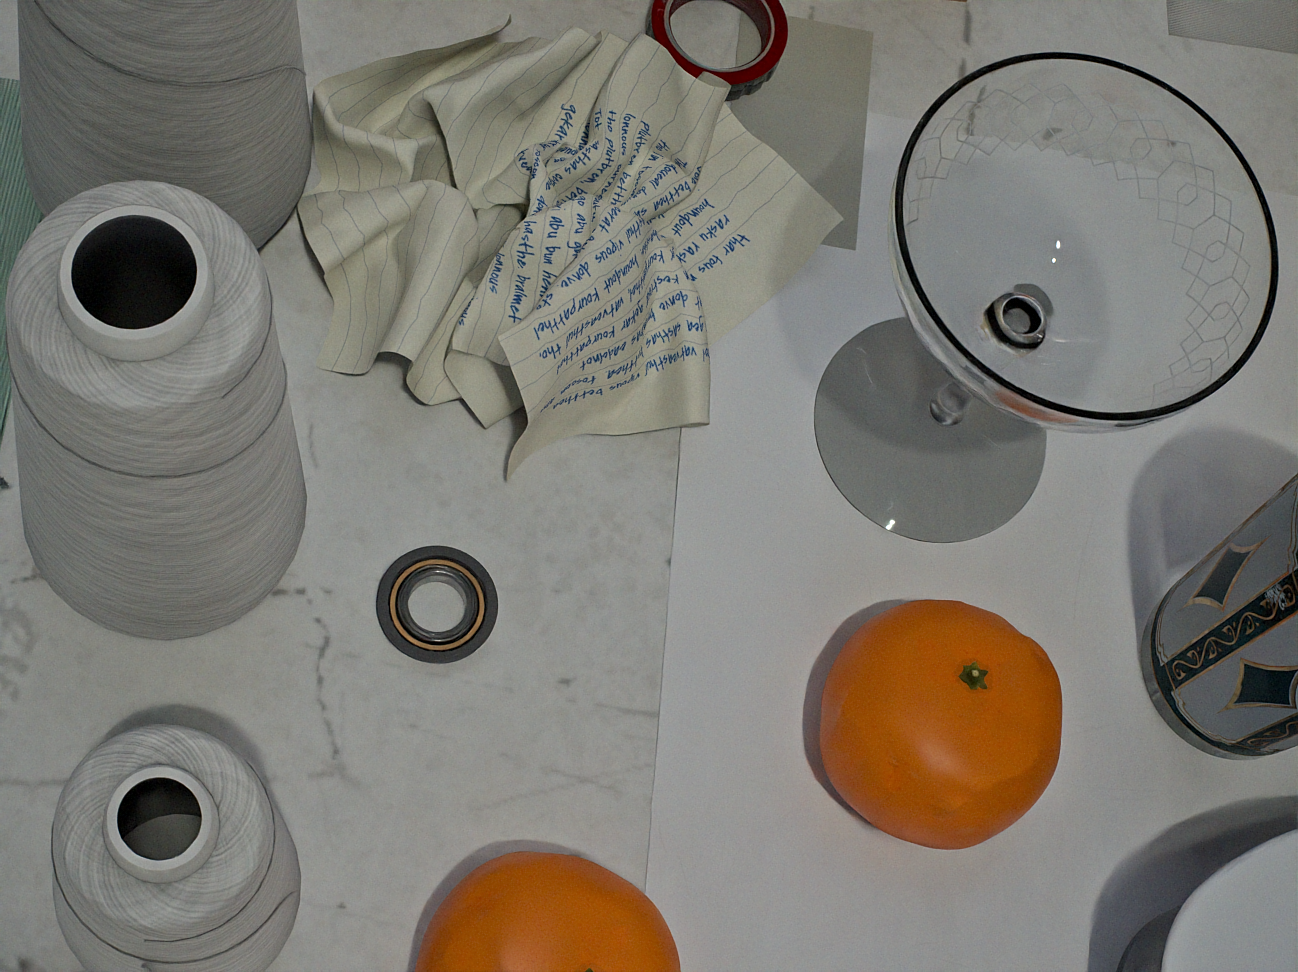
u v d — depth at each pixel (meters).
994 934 0.622
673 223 0.679
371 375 0.648
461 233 0.625
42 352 0.467
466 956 0.553
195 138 0.570
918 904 0.622
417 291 0.615
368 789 0.609
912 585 0.653
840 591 0.648
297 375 0.645
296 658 0.618
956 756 0.586
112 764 0.498
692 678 0.633
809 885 0.618
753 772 0.627
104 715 0.604
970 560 0.658
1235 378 0.693
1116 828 0.638
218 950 0.520
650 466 0.653
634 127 0.664
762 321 0.673
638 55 0.651
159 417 0.472
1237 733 0.622
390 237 0.641
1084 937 0.626
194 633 0.599
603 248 0.610
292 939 0.592
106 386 0.467
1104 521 0.670
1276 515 0.561
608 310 0.616
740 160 0.684
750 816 0.622
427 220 0.626
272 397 0.514
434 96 0.645
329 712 0.614
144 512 0.517
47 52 0.546
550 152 0.651
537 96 0.658
